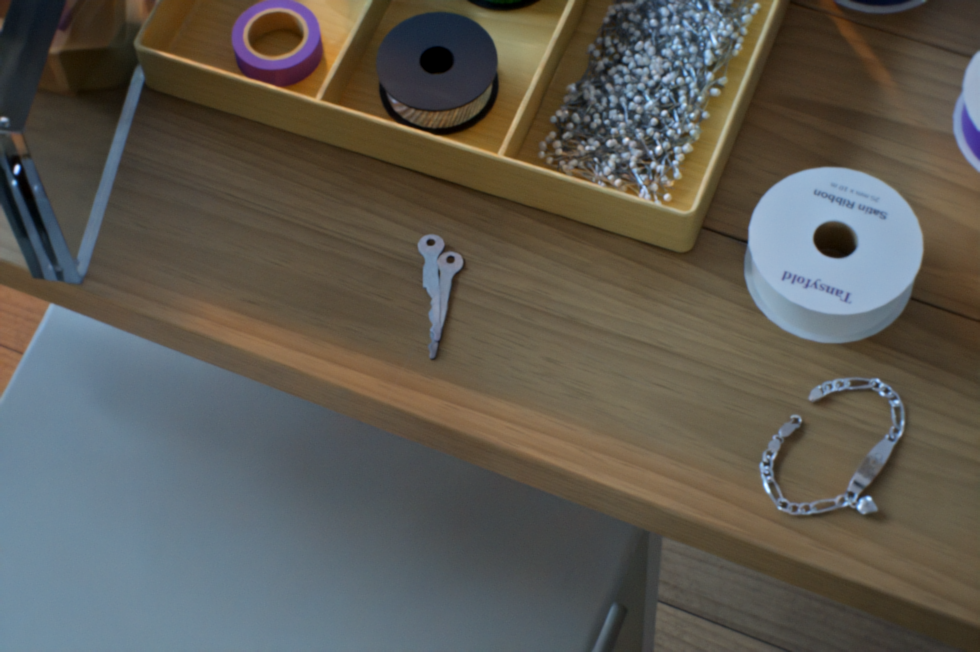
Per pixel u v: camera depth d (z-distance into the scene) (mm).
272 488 1219
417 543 1197
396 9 1026
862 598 871
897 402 901
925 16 1015
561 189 938
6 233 968
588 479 889
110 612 1181
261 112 985
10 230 969
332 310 939
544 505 1206
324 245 958
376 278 947
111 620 1178
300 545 1199
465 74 974
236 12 1029
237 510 1212
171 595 1185
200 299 945
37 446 1240
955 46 1005
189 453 1233
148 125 998
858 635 1634
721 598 1656
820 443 894
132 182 981
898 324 924
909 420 898
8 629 1178
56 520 1213
